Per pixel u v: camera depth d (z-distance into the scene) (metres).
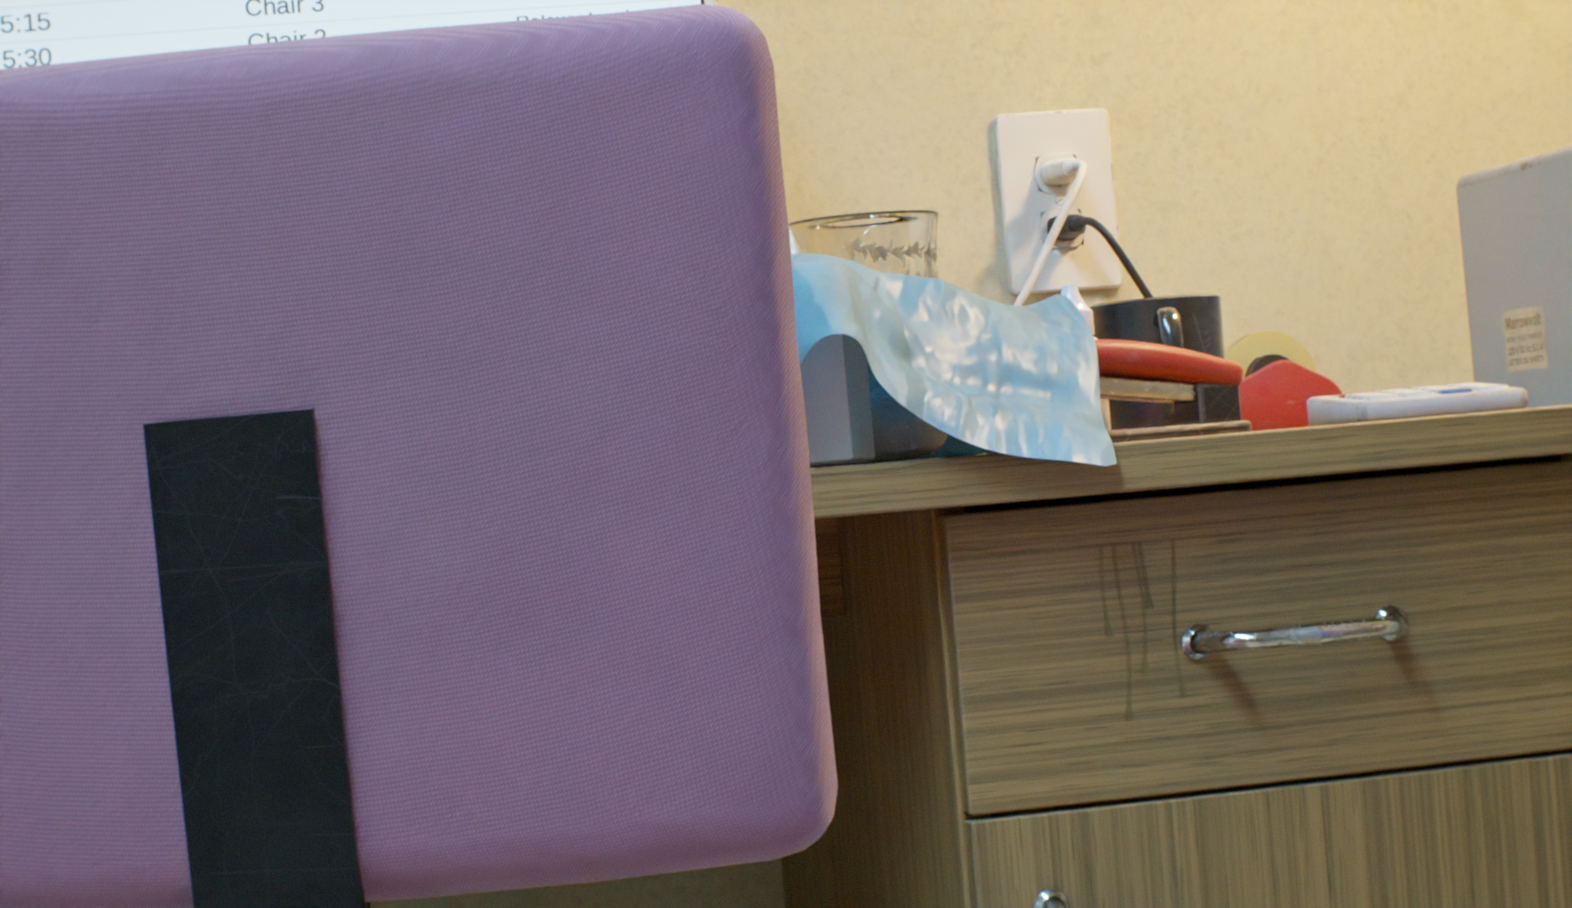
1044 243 2.364
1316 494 1.872
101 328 1.215
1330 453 1.838
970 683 1.833
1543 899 1.889
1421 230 2.510
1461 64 2.520
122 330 1.214
